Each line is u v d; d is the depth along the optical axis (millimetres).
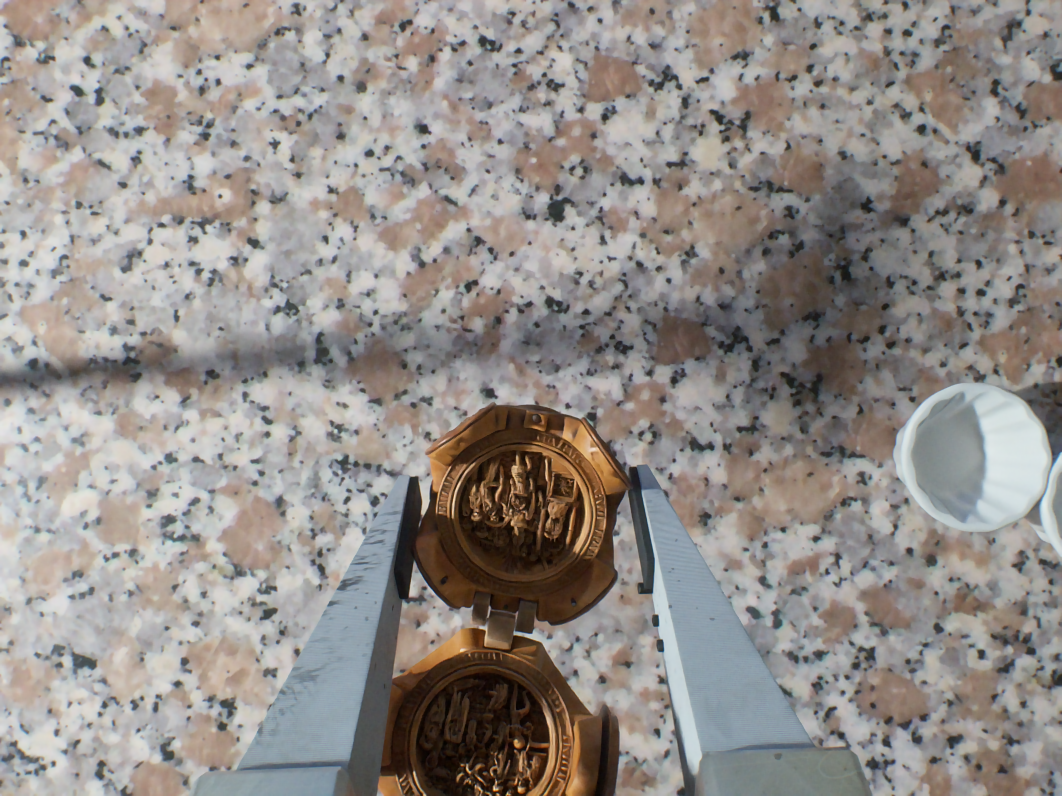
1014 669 457
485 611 183
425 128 471
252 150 469
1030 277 469
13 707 452
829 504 461
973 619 458
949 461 458
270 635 455
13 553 456
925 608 458
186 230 466
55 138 469
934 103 474
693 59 474
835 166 471
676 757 453
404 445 461
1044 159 473
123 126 469
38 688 452
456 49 473
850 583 459
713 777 117
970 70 475
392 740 174
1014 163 472
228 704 453
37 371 462
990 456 453
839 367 465
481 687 183
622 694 455
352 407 462
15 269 465
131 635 454
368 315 465
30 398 461
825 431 463
